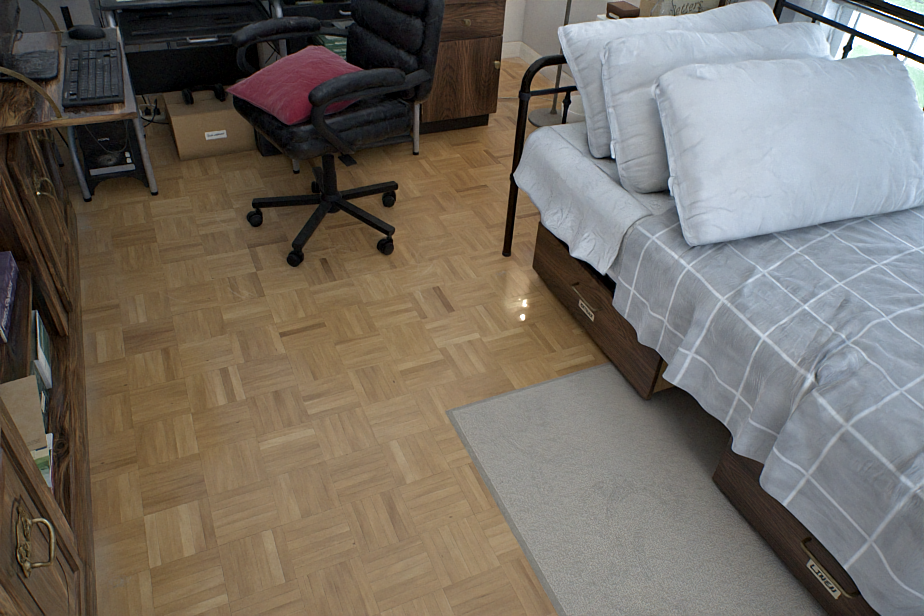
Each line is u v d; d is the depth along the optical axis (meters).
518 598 1.618
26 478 1.238
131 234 2.643
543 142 2.226
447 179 3.114
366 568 1.652
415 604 1.592
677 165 1.787
